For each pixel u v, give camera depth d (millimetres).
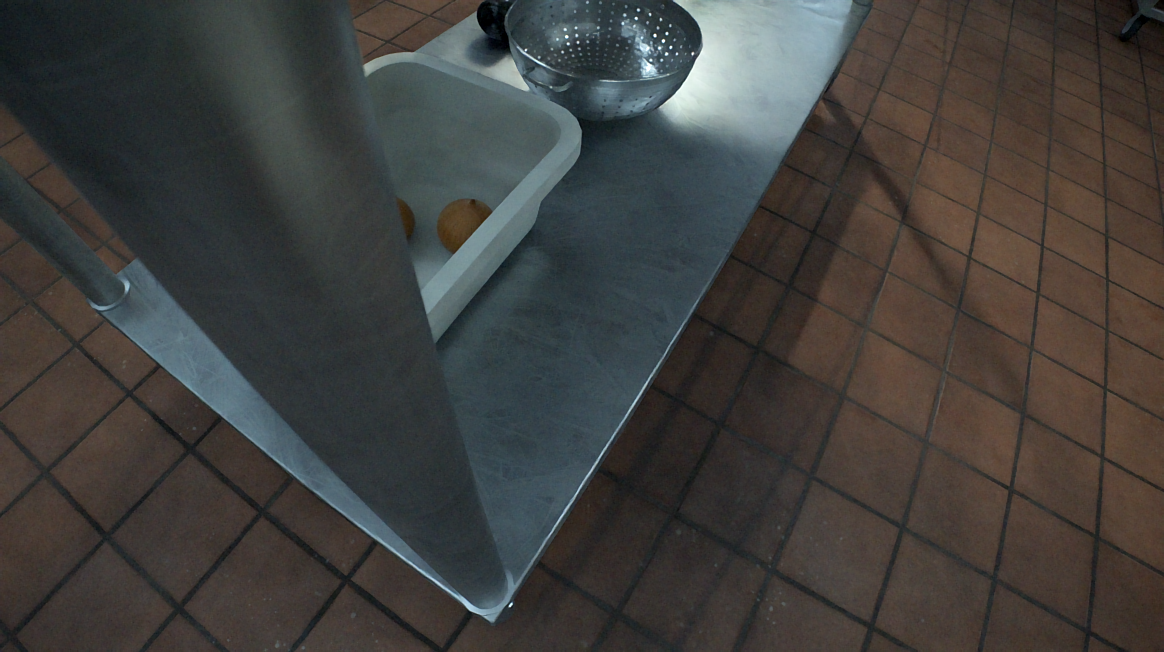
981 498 819
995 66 1538
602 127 841
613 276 693
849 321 982
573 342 640
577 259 703
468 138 702
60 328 859
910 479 830
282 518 736
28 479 726
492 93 640
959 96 1422
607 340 645
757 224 1089
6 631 623
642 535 764
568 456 570
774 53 1001
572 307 665
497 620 487
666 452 831
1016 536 789
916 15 1659
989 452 862
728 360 921
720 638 697
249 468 768
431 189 746
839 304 1000
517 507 538
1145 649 706
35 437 759
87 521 705
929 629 713
